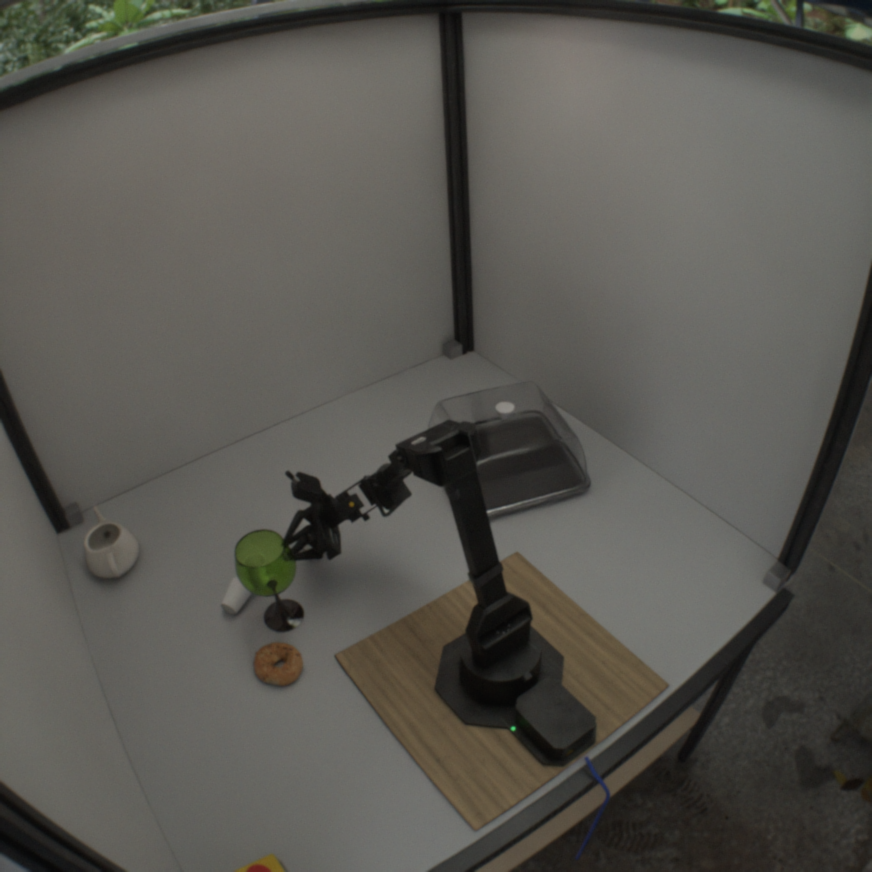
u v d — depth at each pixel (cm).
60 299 115.1
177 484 147.4
